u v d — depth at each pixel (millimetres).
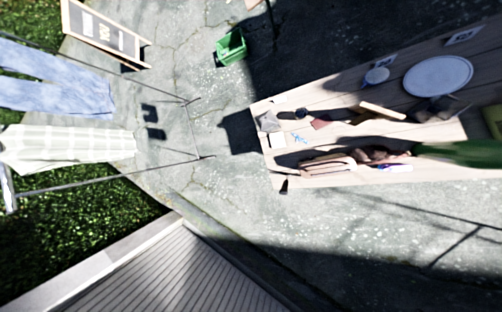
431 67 513
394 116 434
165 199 2507
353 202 1264
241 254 1867
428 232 1066
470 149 364
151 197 2711
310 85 699
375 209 1197
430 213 1053
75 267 1333
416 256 1107
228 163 1838
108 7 2840
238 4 1596
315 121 696
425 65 517
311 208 1426
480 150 347
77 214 1886
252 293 1663
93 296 1267
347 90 635
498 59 453
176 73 2130
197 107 1998
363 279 1277
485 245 950
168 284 1507
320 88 681
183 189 2277
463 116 494
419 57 529
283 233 1580
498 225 919
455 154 390
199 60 1912
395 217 1144
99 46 1845
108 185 2620
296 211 1496
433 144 470
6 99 674
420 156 522
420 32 1002
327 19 1238
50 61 833
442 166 526
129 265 1570
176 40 2073
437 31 967
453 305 1040
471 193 958
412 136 555
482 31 462
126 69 2733
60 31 3784
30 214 1707
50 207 1866
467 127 492
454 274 1024
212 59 1816
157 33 2247
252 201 1725
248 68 1606
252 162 1681
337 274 1369
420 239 1088
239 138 1734
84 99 935
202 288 1561
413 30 1016
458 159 386
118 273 1474
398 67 556
